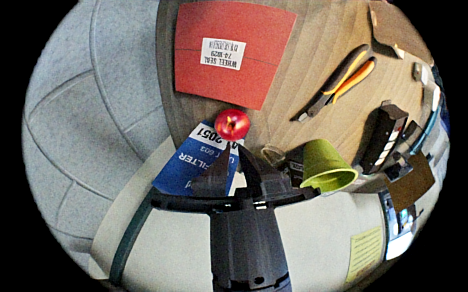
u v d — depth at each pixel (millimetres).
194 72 152
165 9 98
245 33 102
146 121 327
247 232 52
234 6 78
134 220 176
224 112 190
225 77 149
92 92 121
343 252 154
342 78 118
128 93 222
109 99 172
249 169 112
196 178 79
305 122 209
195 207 83
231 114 184
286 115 210
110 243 97
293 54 133
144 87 268
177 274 111
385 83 93
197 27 103
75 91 78
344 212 311
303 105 187
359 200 356
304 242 227
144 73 244
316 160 181
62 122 63
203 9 83
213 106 235
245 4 74
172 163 161
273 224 60
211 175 83
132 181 290
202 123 254
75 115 93
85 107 114
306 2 67
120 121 225
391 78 79
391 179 166
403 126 81
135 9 88
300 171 269
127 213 204
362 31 60
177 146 390
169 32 135
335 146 229
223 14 87
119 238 130
